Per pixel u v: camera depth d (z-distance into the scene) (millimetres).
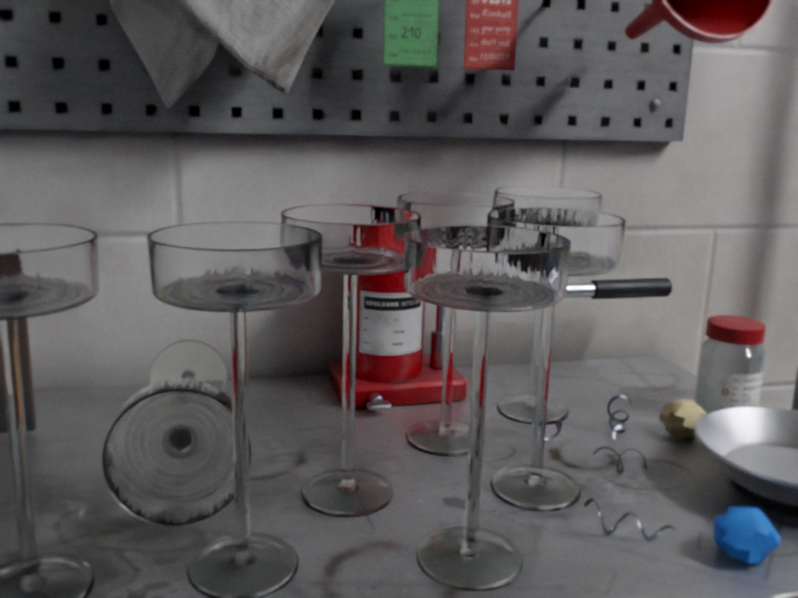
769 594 478
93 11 689
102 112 728
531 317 887
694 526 553
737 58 875
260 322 811
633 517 563
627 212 886
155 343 790
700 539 537
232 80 731
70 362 774
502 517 558
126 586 467
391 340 744
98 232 752
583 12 799
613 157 866
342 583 476
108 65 720
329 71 750
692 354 952
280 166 779
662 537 538
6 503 557
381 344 745
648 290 832
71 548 504
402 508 566
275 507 562
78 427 687
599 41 810
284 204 789
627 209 885
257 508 560
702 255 923
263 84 738
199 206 769
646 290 832
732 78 879
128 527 531
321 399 768
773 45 882
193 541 516
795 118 911
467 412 746
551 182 855
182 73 680
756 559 497
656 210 894
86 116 707
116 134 736
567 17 796
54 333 763
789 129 913
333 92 756
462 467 633
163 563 491
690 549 524
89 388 779
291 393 781
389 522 547
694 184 899
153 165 750
